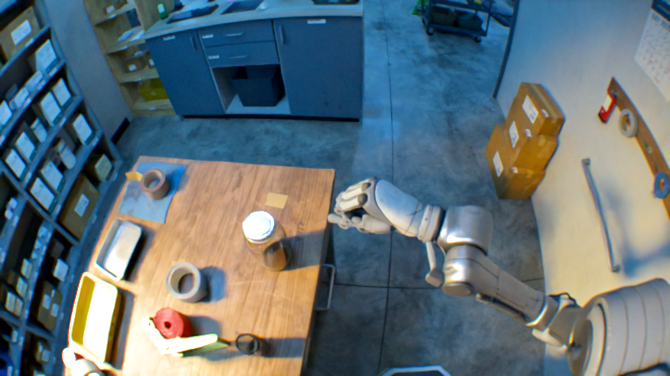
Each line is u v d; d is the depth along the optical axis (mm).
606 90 812
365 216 478
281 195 891
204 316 651
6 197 1079
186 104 2405
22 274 1022
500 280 357
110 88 2359
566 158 1278
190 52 1974
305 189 899
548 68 1438
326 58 1895
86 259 1657
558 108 1302
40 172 1282
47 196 1317
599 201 891
